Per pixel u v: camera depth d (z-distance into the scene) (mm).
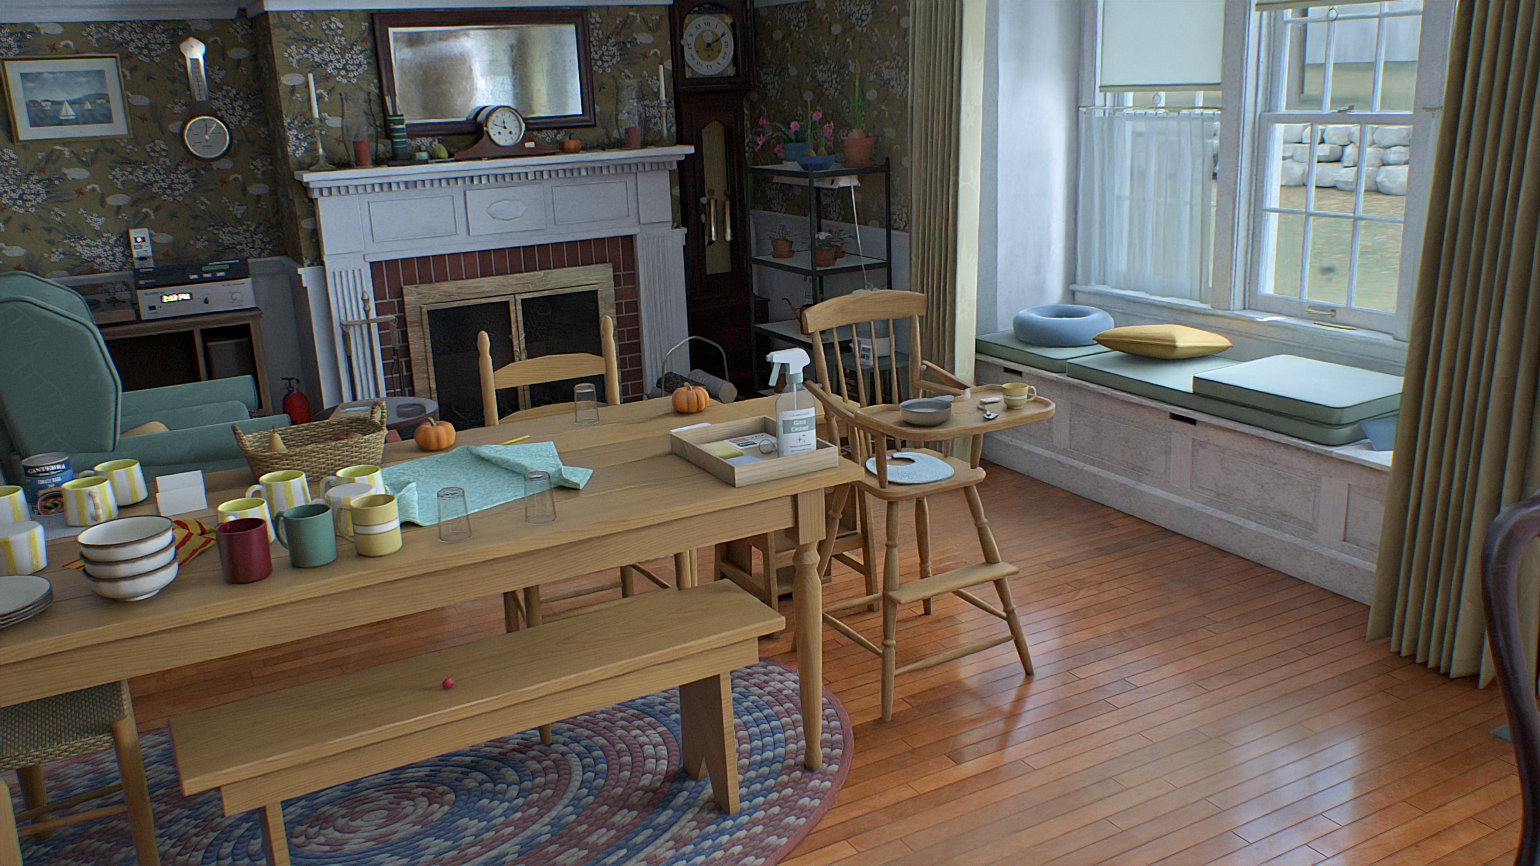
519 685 2463
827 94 5843
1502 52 2927
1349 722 3063
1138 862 2565
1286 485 3906
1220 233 4696
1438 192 3126
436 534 2436
